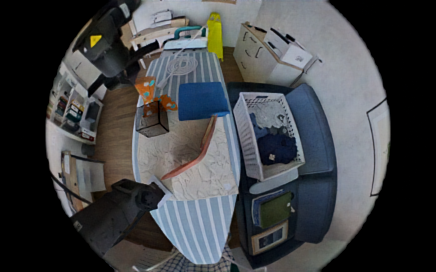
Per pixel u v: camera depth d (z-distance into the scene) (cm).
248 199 71.2
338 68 34.6
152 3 46.6
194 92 35.2
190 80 38.5
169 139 30.8
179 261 22.4
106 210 5.5
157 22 86.6
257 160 55.2
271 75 90.0
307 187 60.1
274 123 65.3
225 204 27.0
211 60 43.8
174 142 30.8
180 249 19.1
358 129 28.2
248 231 63.6
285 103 71.0
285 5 39.6
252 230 60.4
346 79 30.7
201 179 28.5
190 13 94.7
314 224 39.2
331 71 43.9
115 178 91.1
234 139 33.3
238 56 151.3
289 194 61.7
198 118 33.5
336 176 46.4
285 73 85.5
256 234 59.1
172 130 31.8
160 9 67.1
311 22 30.7
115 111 118.7
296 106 73.4
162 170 27.8
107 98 123.1
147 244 65.4
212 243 21.7
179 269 16.3
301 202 61.3
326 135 51.2
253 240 54.9
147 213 86.2
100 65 5.6
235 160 31.3
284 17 58.2
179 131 32.0
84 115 77.7
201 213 25.3
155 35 93.4
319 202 44.5
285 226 60.4
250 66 122.9
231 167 30.6
